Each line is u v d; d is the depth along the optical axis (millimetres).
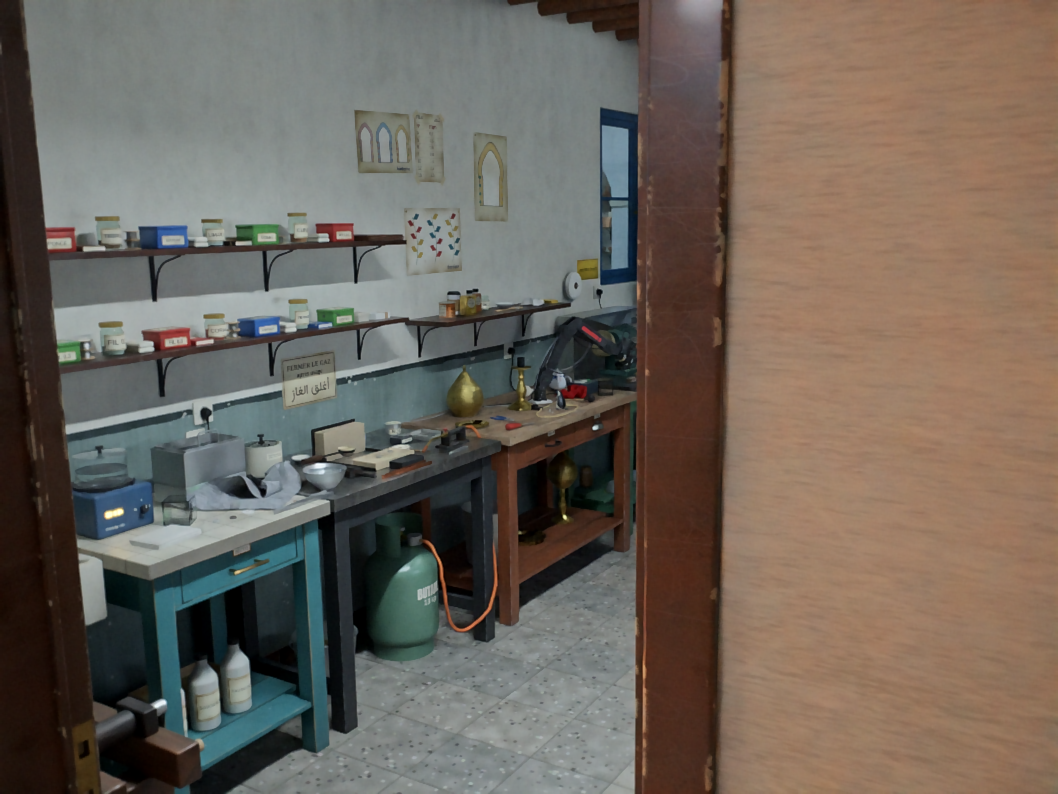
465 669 3932
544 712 3580
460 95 4651
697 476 710
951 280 612
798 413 677
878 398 647
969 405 619
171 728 2791
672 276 696
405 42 4282
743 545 713
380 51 4150
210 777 3190
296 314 3683
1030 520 611
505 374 5184
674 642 742
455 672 3907
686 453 712
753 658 723
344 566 3362
